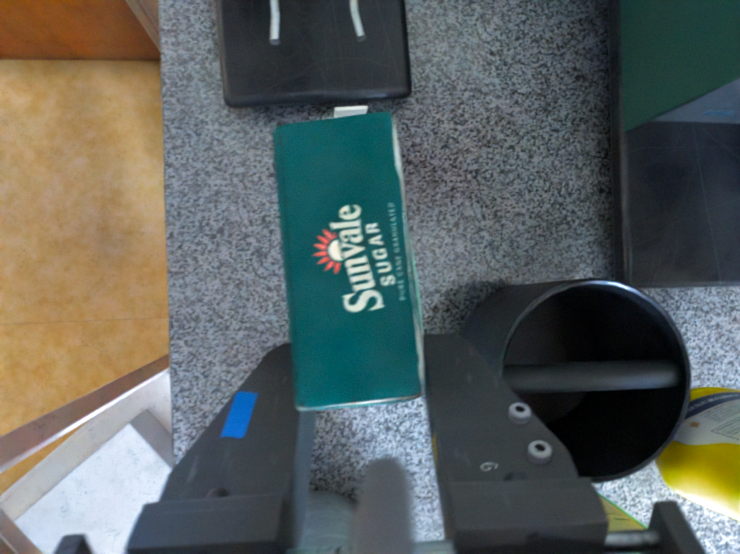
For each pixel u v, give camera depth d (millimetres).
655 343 321
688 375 299
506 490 133
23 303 1165
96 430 969
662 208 376
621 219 377
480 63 393
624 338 350
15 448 481
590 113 401
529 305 290
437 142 388
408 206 386
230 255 372
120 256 1187
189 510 133
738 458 273
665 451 318
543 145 397
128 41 1101
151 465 881
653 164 376
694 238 379
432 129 388
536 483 134
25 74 1172
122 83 1193
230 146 373
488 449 152
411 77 372
